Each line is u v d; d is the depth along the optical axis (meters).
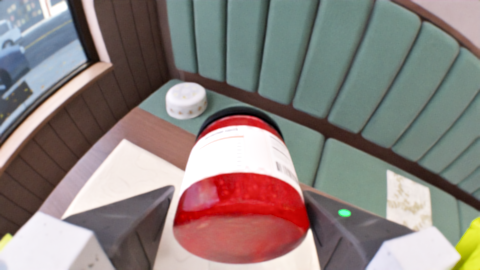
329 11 0.462
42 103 0.628
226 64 0.816
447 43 0.313
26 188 0.549
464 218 0.484
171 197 0.090
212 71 0.849
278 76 0.714
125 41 0.872
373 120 0.639
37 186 0.615
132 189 0.267
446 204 0.544
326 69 0.600
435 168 0.585
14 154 0.450
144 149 0.318
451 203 0.545
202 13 0.652
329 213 0.068
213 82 0.994
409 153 0.626
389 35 0.414
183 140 0.337
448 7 0.324
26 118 0.558
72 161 0.818
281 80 0.720
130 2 0.767
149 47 1.053
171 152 0.319
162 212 0.078
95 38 0.754
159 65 1.208
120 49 0.867
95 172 0.276
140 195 0.076
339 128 0.820
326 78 0.623
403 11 0.348
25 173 0.537
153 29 1.009
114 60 0.864
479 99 0.322
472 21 0.281
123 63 0.930
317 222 0.077
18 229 0.487
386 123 0.608
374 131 0.659
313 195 0.090
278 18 0.552
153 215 0.067
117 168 0.287
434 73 0.394
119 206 0.062
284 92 0.753
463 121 0.405
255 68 0.741
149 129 0.348
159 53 1.155
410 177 0.640
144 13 0.887
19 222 0.499
